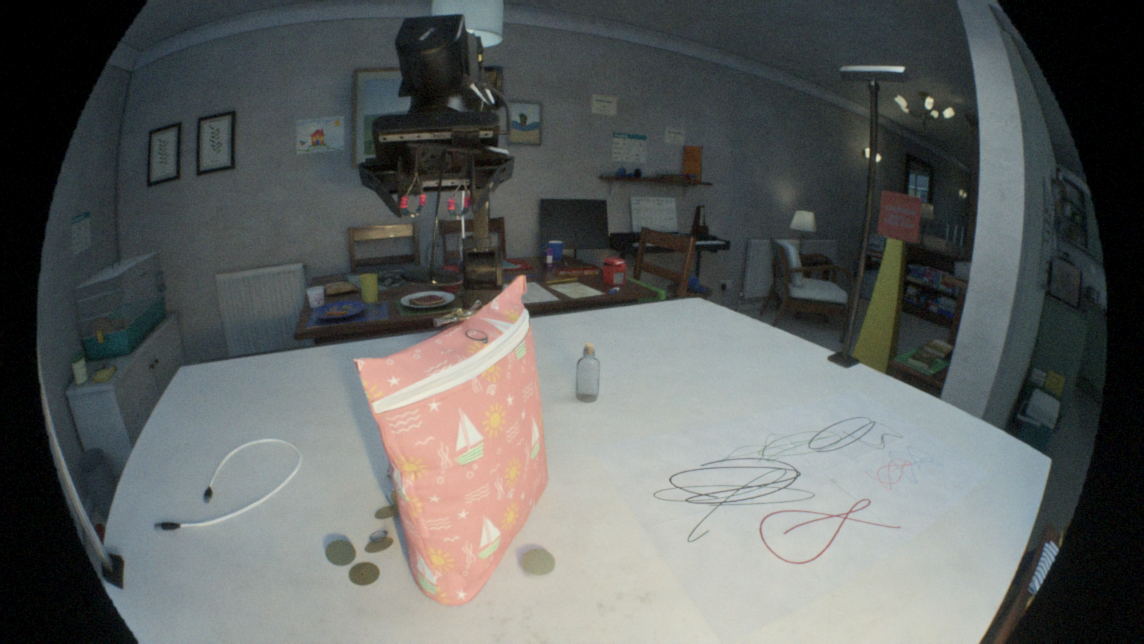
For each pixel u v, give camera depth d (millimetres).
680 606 389
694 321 1230
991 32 665
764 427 710
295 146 2288
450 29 357
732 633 351
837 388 842
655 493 560
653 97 3223
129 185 1770
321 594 367
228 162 2104
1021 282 961
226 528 418
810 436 678
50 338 882
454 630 354
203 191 2084
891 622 320
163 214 1977
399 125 356
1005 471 504
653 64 3133
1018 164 793
